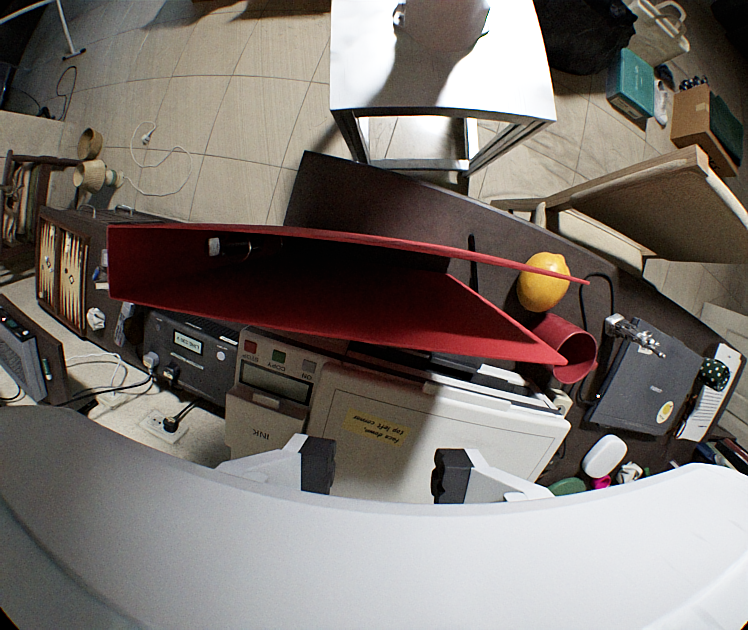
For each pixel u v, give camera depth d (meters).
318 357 0.326
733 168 0.680
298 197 0.409
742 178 0.883
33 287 0.795
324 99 1.004
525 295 0.384
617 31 0.524
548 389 0.466
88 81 0.891
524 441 0.325
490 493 0.070
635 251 0.656
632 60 0.734
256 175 1.092
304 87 0.989
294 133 1.044
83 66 0.847
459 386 0.352
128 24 0.798
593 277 0.422
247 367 0.331
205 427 0.665
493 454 0.331
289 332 0.357
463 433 0.322
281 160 1.075
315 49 0.937
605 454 0.482
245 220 1.142
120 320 0.668
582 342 0.387
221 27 0.880
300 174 0.400
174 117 1.010
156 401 0.665
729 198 0.213
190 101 0.991
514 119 0.458
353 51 0.407
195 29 0.871
